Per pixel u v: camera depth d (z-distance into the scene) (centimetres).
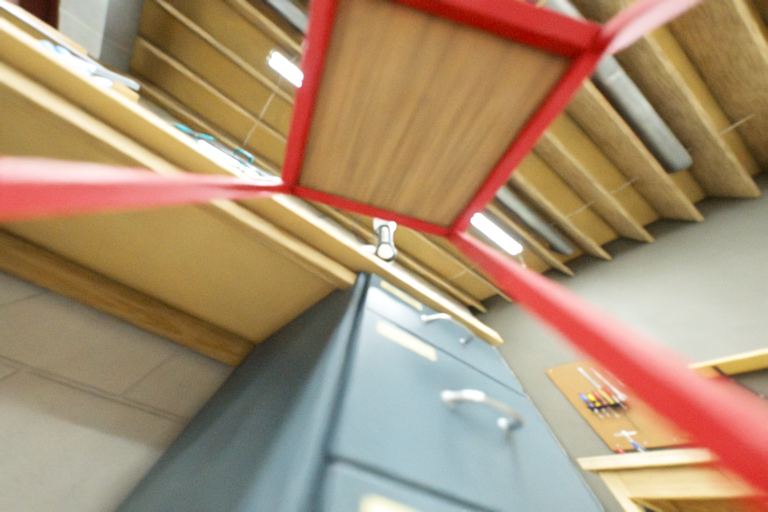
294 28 153.4
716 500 93.1
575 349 11.2
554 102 24.9
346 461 14.3
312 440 15.0
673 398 7.7
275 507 12.2
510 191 212.1
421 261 269.7
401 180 33.9
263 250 46.0
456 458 19.2
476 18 22.6
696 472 78.9
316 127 31.2
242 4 143.2
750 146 170.8
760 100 145.6
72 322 49.3
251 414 25.6
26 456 33.8
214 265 50.2
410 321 36.1
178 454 33.6
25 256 50.4
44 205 9.9
